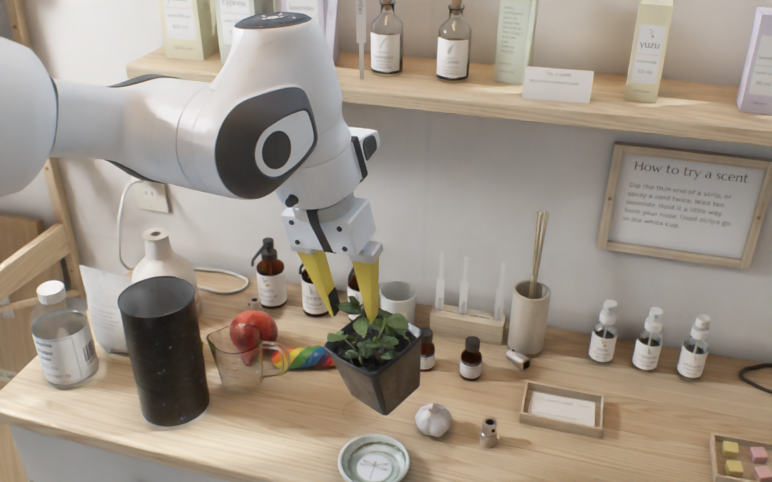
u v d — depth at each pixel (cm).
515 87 100.6
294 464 102.0
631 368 119.8
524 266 125.6
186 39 109.1
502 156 116.9
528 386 114.6
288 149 62.9
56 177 143.0
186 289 105.7
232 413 110.5
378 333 90.8
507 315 131.4
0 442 173.6
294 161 63.8
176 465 104.3
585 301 125.6
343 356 88.3
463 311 125.3
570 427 107.0
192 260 145.9
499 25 98.9
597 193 115.6
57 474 116.7
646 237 116.2
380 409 88.6
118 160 65.6
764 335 119.4
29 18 129.0
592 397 112.2
